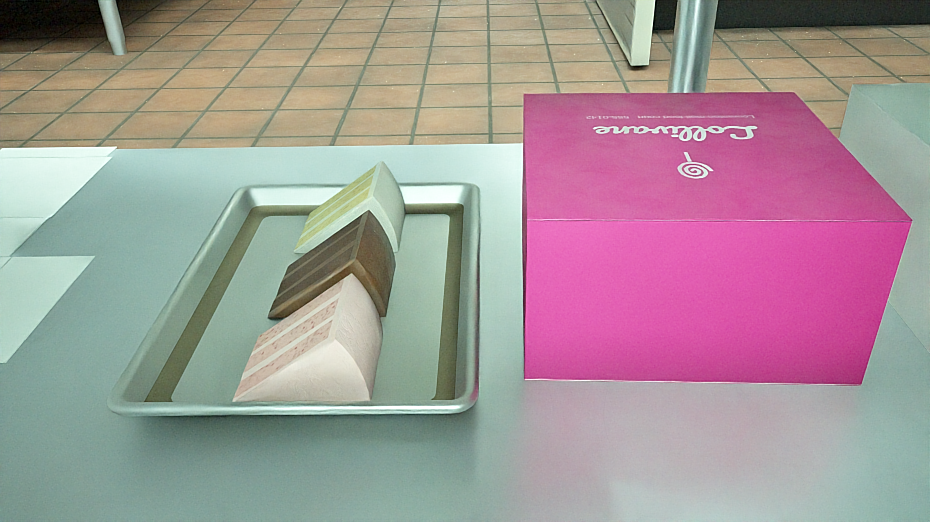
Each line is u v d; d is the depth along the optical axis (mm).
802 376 528
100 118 1632
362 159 875
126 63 1966
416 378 542
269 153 896
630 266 489
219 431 505
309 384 509
